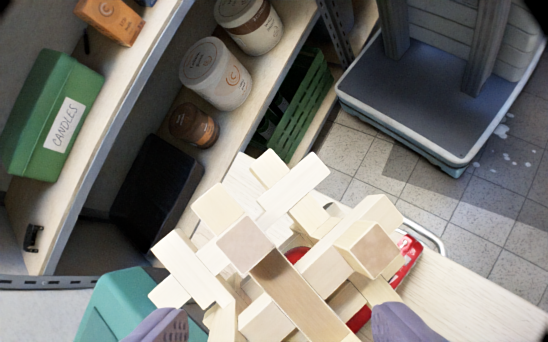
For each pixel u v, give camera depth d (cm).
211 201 8.5
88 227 90.8
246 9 72.5
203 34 100.4
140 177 95.9
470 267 89.4
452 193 97.7
